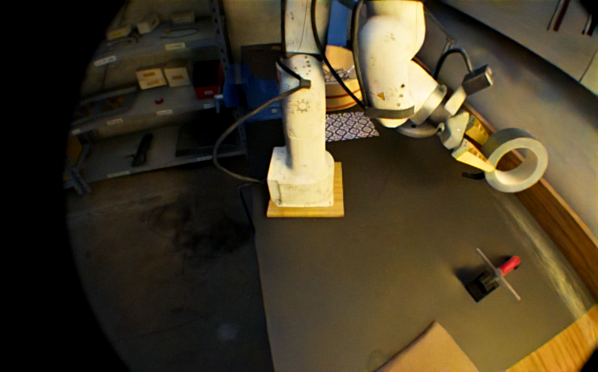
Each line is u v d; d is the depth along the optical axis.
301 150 0.484
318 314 0.442
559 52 0.487
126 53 1.066
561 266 0.546
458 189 0.677
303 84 0.386
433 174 0.706
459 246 0.561
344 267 0.505
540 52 0.530
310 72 0.412
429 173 0.707
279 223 0.557
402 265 0.520
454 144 0.425
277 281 0.474
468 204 0.646
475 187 0.689
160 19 1.344
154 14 1.283
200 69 1.526
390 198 0.634
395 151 0.756
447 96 0.876
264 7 1.520
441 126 0.432
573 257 0.540
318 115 0.439
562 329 0.448
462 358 0.408
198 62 1.491
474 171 0.732
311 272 0.492
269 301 0.448
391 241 0.554
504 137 0.432
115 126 1.694
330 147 0.740
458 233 0.584
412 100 0.410
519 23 0.560
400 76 0.357
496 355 0.416
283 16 0.381
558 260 0.556
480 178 0.703
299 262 0.503
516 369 0.400
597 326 0.448
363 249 0.535
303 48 0.459
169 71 1.441
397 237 0.562
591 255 0.496
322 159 0.534
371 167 0.701
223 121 1.909
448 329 0.443
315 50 0.468
